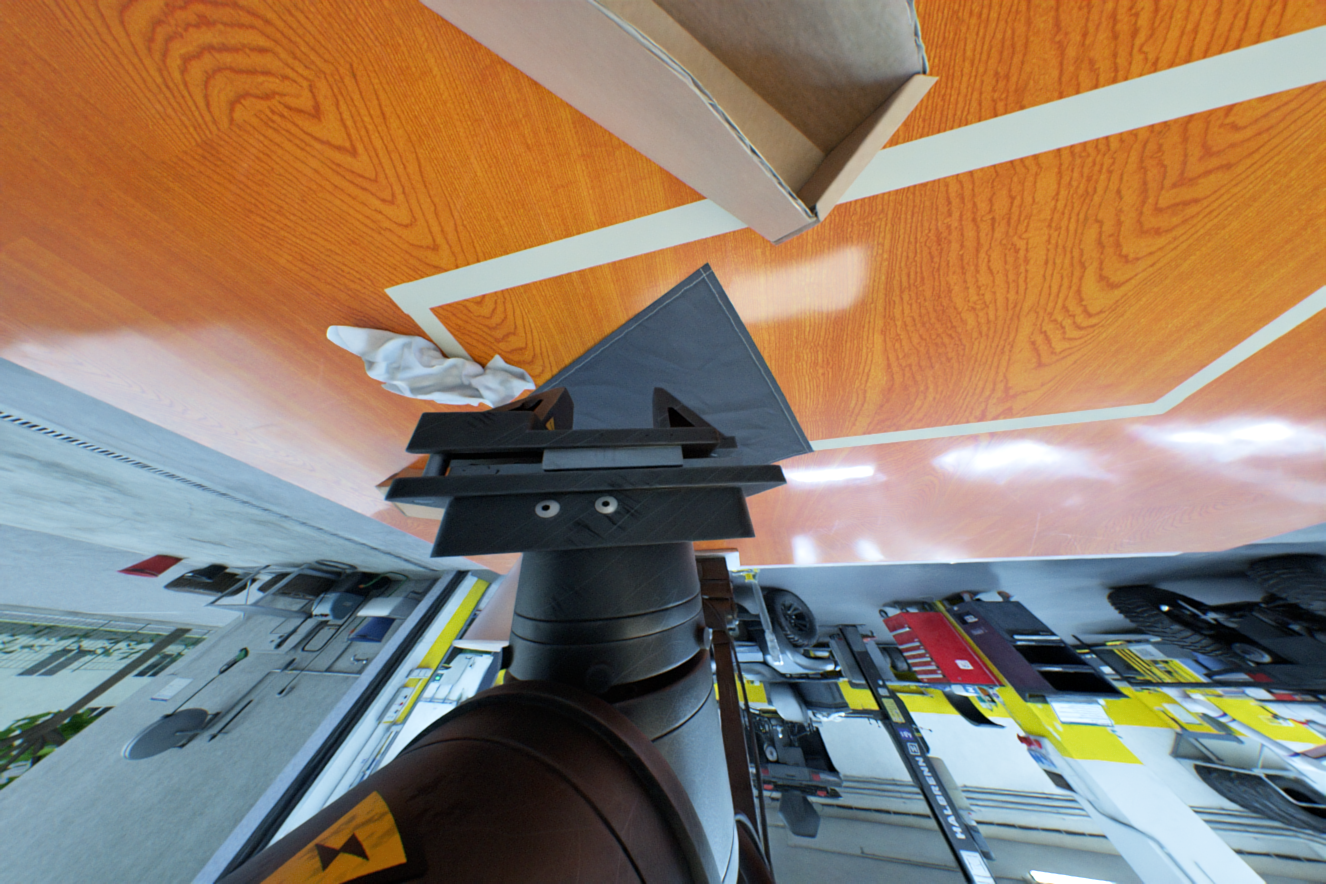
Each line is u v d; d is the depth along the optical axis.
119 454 1.508
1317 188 0.167
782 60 0.124
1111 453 0.353
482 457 0.077
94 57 0.147
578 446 0.071
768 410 0.318
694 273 0.213
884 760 5.291
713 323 0.243
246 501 1.925
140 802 2.006
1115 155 0.160
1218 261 0.196
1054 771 2.215
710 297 0.226
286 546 2.621
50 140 0.171
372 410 0.343
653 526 0.064
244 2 0.133
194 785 2.032
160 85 0.153
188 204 0.193
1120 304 0.220
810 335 0.249
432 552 0.059
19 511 2.195
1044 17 0.128
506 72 0.145
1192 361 0.254
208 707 2.527
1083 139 0.155
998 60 0.137
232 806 1.887
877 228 0.189
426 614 2.618
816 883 3.210
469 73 0.146
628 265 0.212
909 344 0.252
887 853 3.749
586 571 0.061
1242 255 0.193
